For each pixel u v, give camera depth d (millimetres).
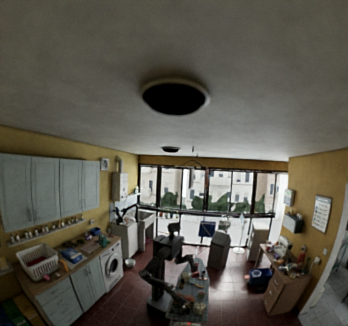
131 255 2912
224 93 556
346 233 1374
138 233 3338
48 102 586
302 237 1564
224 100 621
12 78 274
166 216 3879
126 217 3252
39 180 1117
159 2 176
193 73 443
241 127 1000
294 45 200
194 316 815
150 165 4196
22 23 98
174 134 1433
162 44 311
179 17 217
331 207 1048
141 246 3311
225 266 2699
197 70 423
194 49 324
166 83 478
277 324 820
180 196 3982
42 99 534
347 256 1065
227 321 1196
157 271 1518
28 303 529
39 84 396
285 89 409
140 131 1365
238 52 304
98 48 300
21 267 737
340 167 954
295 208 1981
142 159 4259
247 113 727
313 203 1474
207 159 3849
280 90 428
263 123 836
